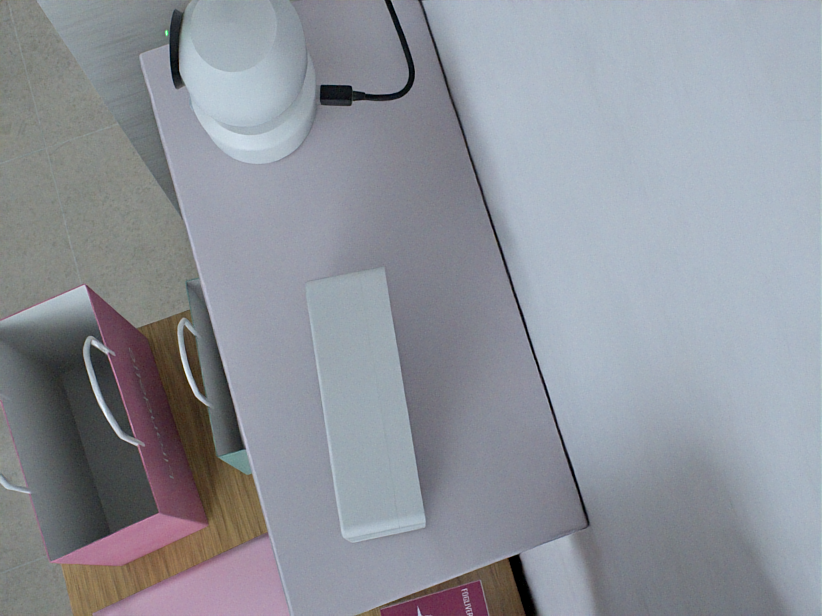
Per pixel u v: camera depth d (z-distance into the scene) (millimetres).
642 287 403
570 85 420
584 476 637
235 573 1146
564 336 574
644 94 339
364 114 707
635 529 540
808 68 232
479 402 674
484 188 691
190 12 618
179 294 2017
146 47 1232
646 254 386
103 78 1261
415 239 693
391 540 660
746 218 288
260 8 612
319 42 716
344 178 700
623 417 494
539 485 665
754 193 278
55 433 1083
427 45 716
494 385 676
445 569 657
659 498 472
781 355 292
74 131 2073
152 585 1144
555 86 443
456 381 677
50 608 1919
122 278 2023
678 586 485
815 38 226
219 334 682
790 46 237
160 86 711
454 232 693
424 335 682
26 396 1033
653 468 467
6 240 2036
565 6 397
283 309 685
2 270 2026
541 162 508
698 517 419
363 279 614
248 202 697
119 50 1218
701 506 411
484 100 605
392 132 705
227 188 699
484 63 575
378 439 598
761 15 247
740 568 385
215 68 607
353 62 714
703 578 439
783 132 252
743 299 307
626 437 500
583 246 475
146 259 2029
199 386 1181
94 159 2064
